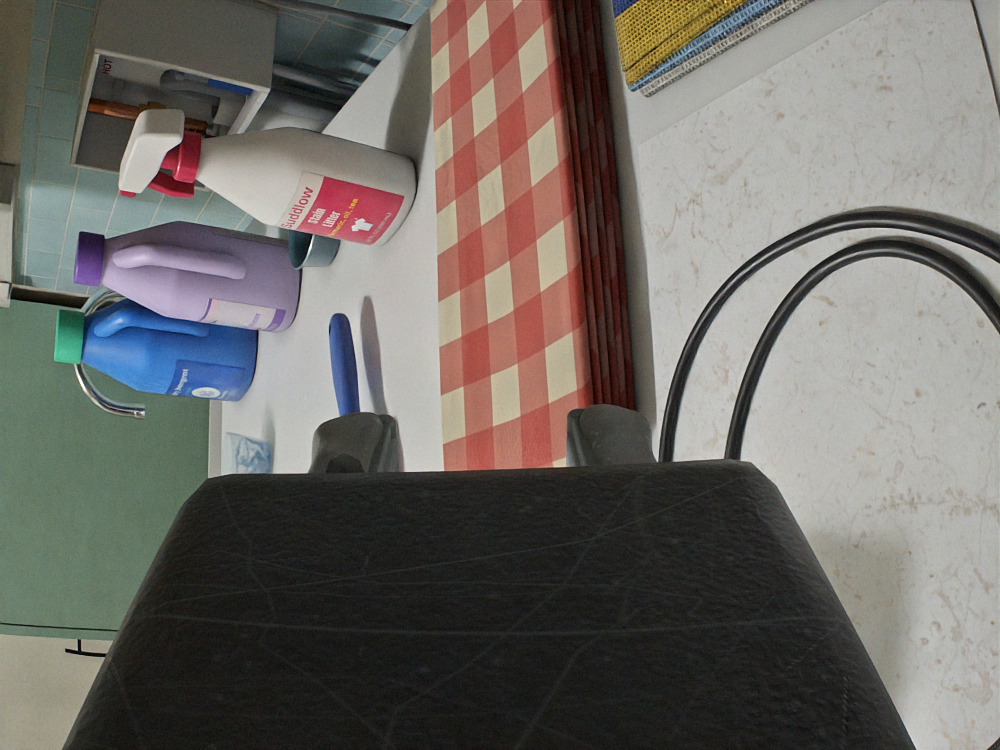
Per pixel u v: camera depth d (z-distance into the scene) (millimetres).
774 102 363
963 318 273
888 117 307
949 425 275
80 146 890
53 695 1755
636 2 421
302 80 865
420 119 685
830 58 334
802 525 334
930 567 276
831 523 321
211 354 991
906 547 287
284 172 612
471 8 551
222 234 858
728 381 379
